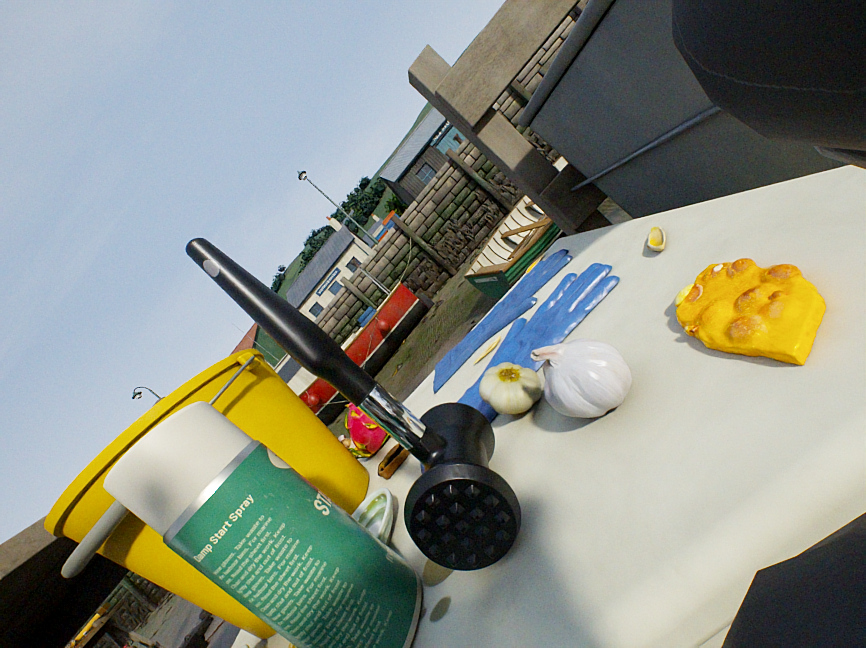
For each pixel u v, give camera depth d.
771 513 0.099
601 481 0.151
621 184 0.475
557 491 0.168
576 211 0.582
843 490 0.094
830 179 0.168
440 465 0.162
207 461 0.167
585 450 0.172
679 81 0.296
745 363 0.136
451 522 0.159
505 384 0.236
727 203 0.226
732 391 0.132
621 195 0.496
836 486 0.094
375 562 0.185
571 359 0.172
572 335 0.270
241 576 0.157
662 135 0.353
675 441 0.136
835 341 0.115
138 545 0.290
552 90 0.433
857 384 0.102
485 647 0.140
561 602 0.128
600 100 0.376
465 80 0.558
